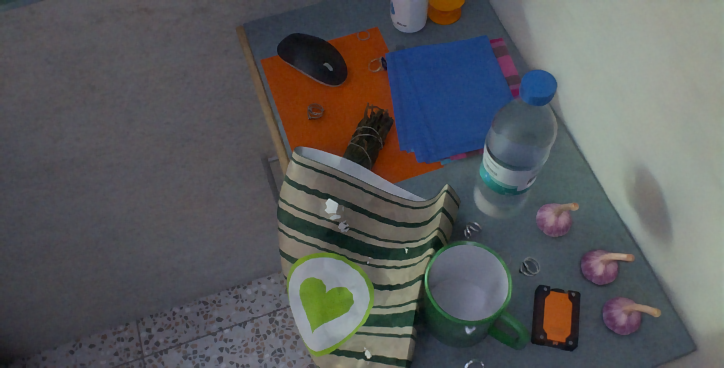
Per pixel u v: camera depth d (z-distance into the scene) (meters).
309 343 0.671
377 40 0.847
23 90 0.837
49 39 0.783
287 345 1.554
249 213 1.330
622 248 0.695
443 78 0.798
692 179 0.570
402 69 0.810
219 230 1.348
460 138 0.754
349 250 0.695
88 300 1.415
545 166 0.747
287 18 0.870
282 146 0.770
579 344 0.646
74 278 1.309
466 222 0.715
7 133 0.893
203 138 1.058
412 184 0.740
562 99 0.761
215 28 0.861
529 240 0.702
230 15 0.851
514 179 0.628
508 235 0.706
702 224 0.576
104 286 1.384
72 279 1.310
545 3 0.730
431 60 0.810
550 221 0.687
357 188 0.705
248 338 1.565
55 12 0.752
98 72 0.857
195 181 1.159
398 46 0.842
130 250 1.291
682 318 0.655
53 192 1.044
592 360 0.638
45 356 1.556
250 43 0.850
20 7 0.730
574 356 0.640
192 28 0.847
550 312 0.647
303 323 0.679
